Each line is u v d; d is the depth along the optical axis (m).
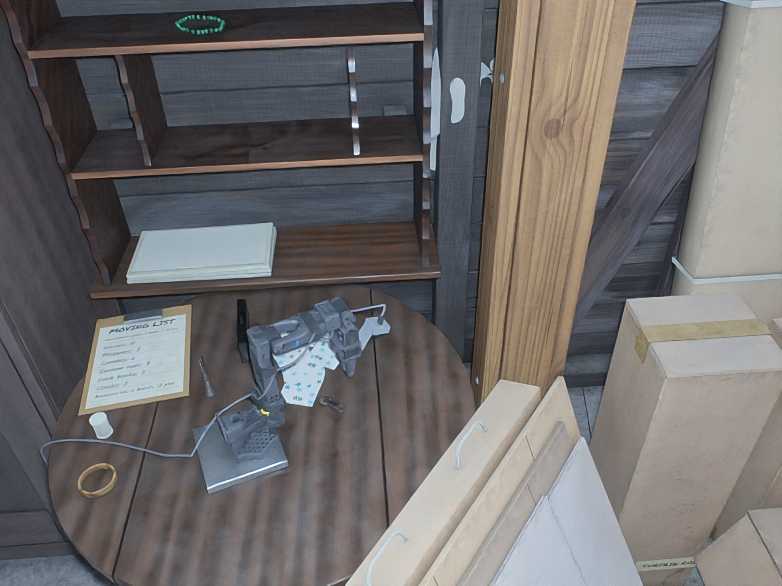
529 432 1.217
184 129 1.655
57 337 1.592
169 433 1.348
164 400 1.417
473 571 1.065
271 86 1.732
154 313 1.619
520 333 1.556
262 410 1.251
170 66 1.679
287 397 1.411
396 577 0.997
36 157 1.543
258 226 1.821
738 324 1.385
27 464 1.649
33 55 1.328
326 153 1.540
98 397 1.425
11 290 1.397
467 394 1.418
